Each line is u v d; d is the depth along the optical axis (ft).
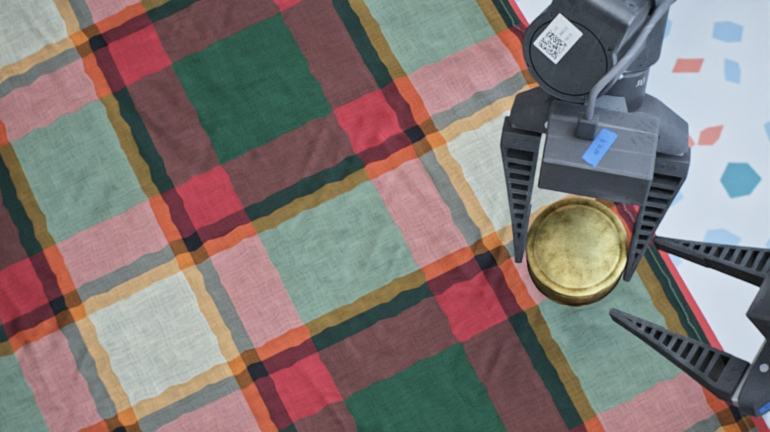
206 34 4.361
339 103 4.288
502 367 4.057
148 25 4.374
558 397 4.029
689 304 4.097
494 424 4.012
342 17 4.365
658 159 3.261
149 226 4.195
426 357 4.070
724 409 4.006
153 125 4.282
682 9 4.354
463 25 4.348
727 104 4.265
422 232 4.172
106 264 4.166
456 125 4.260
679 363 3.278
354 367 4.066
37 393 4.063
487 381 4.047
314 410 4.035
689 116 4.257
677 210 4.176
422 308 4.109
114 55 4.349
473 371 4.056
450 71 4.278
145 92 4.312
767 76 4.288
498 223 4.174
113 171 4.244
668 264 4.131
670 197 3.315
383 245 4.164
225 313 4.118
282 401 4.044
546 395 4.032
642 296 4.104
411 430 4.013
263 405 4.042
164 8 4.389
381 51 4.331
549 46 2.893
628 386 4.033
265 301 4.125
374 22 4.358
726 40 4.323
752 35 4.326
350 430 4.017
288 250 4.166
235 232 4.184
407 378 4.054
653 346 3.342
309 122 4.273
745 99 4.268
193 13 4.381
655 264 4.129
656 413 4.009
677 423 4.000
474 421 4.016
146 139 4.270
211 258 4.164
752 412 3.166
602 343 4.069
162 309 4.124
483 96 4.276
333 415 4.030
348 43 4.341
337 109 4.283
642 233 3.388
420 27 4.351
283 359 4.077
